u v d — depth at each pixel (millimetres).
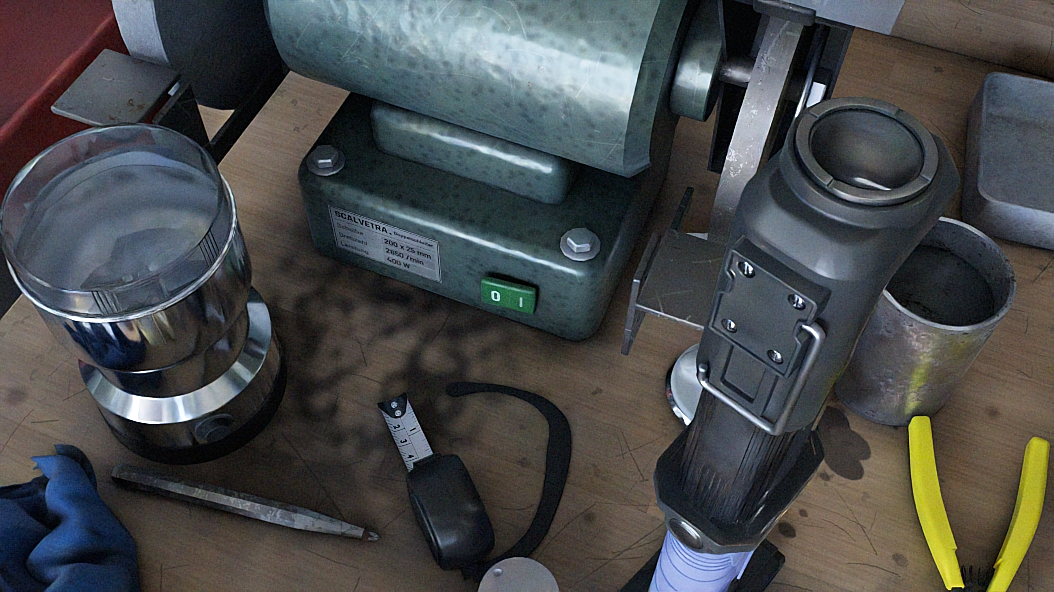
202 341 508
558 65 496
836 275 252
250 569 555
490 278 601
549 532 569
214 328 509
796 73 524
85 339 484
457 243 598
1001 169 718
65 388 615
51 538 517
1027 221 665
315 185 611
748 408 308
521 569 531
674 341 639
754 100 453
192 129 557
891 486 587
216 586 550
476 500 524
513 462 592
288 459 590
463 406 611
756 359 285
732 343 287
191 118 553
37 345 631
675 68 517
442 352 632
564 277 584
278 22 540
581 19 486
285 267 665
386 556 560
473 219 594
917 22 777
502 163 585
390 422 599
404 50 521
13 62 1034
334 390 617
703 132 737
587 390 619
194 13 555
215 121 736
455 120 557
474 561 535
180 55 555
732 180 474
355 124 634
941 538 554
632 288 481
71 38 1054
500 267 600
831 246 250
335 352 631
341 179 609
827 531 572
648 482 587
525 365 628
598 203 602
